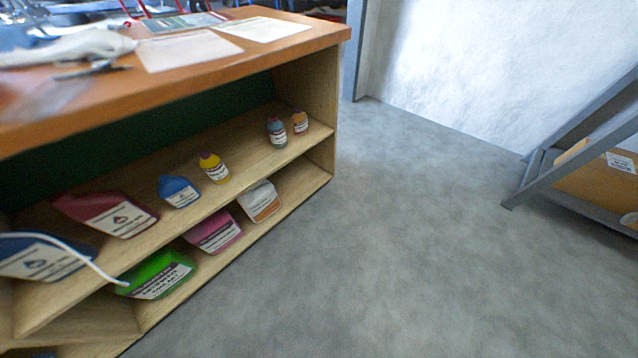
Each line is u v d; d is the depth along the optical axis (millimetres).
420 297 931
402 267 1017
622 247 1082
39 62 429
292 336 842
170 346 828
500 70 1362
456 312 893
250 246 1089
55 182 718
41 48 478
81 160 734
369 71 2048
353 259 1045
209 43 533
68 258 524
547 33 1140
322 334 845
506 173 1439
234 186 753
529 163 1346
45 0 3924
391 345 820
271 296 938
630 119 735
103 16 4965
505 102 1443
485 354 803
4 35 444
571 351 808
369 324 865
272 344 826
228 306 915
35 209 695
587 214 1036
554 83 1232
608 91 1068
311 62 824
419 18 1502
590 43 1064
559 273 998
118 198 536
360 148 1639
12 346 465
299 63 879
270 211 1075
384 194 1324
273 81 1122
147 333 857
